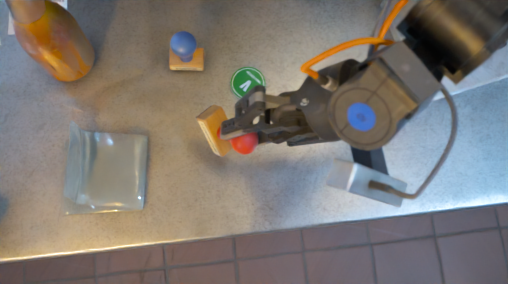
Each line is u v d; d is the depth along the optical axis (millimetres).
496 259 1591
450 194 706
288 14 748
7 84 708
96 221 677
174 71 723
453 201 704
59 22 591
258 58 732
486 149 721
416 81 381
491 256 1593
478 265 1585
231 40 736
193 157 700
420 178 708
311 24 747
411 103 382
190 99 716
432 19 402
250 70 725
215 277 1542
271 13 747
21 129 696
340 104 415
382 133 405
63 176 686
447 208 702
